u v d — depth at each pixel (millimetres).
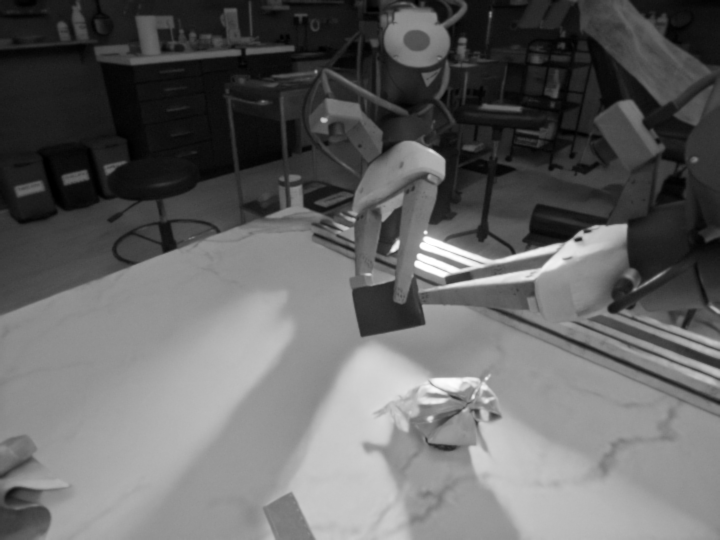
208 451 512
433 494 468
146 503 455
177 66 2959
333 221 1068
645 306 256
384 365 639
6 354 651
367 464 499
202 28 3489
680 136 2304
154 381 608
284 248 948
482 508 454
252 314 744
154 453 508
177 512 448
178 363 640
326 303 773
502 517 445
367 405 575
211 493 467
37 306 759
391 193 430
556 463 499
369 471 492
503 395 590
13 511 440
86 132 3127
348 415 560
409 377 619
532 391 596
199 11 3425
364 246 446
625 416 557
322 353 661
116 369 627
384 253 830
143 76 2821
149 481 477
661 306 252
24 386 595
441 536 429
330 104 396
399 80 402
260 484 477
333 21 4410
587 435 532
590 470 491
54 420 546
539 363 643
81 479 477
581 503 457
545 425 546
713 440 523
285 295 794
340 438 530
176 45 3019
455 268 841
